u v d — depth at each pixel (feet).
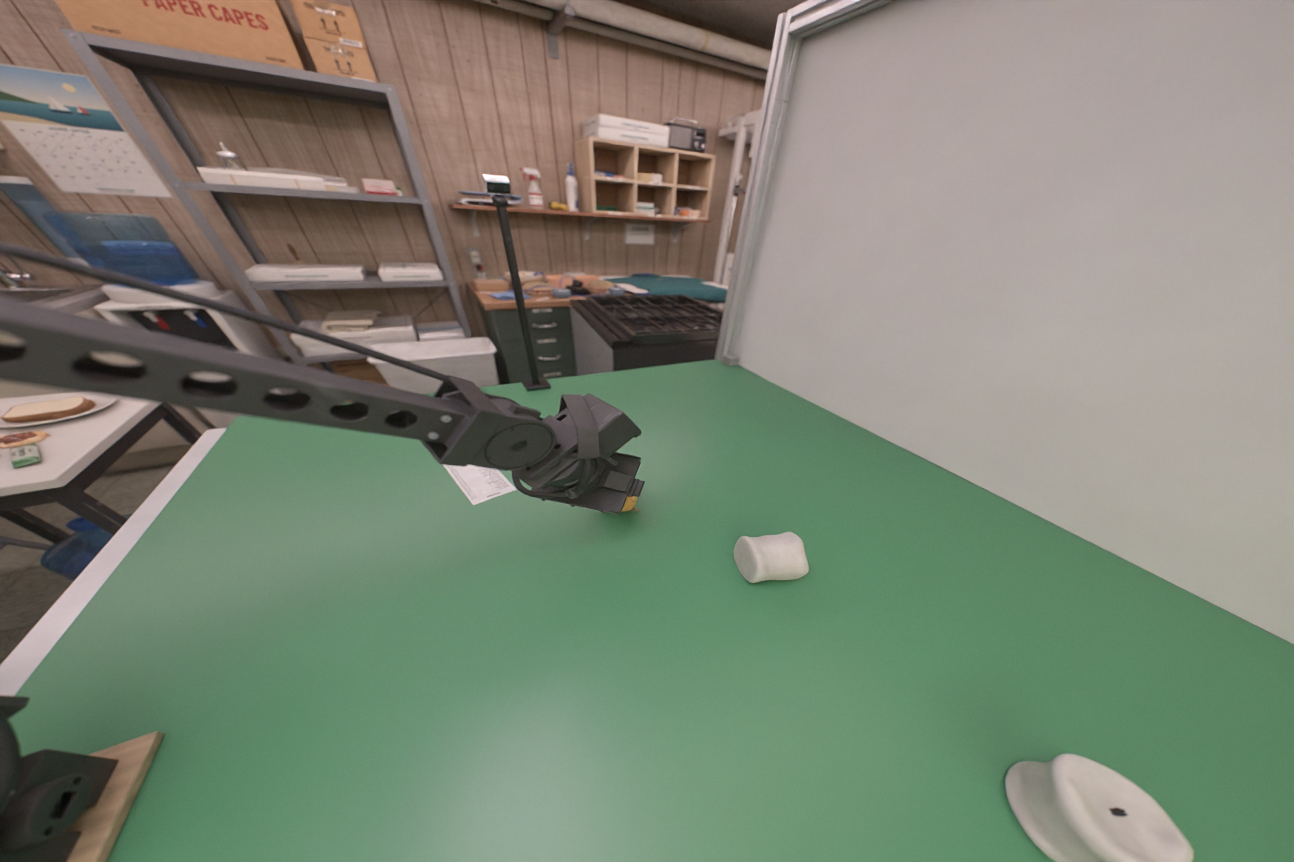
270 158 5.314
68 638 1.281
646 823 0.970
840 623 1.491
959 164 1.983
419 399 0.849
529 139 6.426
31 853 0.797
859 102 2.307
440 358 5.745
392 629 1.370
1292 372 1.353
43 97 4.295
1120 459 1.791
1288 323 1.332
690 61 6.718
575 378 3.511
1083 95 1.571
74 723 1.083
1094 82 1.538
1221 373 1.481
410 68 5.353
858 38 2.212
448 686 1.219
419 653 1.303
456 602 1.477
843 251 2.677
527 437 0.993
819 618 1.504
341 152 5.574
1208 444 1.558
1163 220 1.492
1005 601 1.624
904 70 2.068
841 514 2.057
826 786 1.054
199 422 5.858
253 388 0.623
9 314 0.456
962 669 1.360
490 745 1.092
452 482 2.108
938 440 2.494
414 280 5.950
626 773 1.055
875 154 2.316
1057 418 1.944
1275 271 1.325
